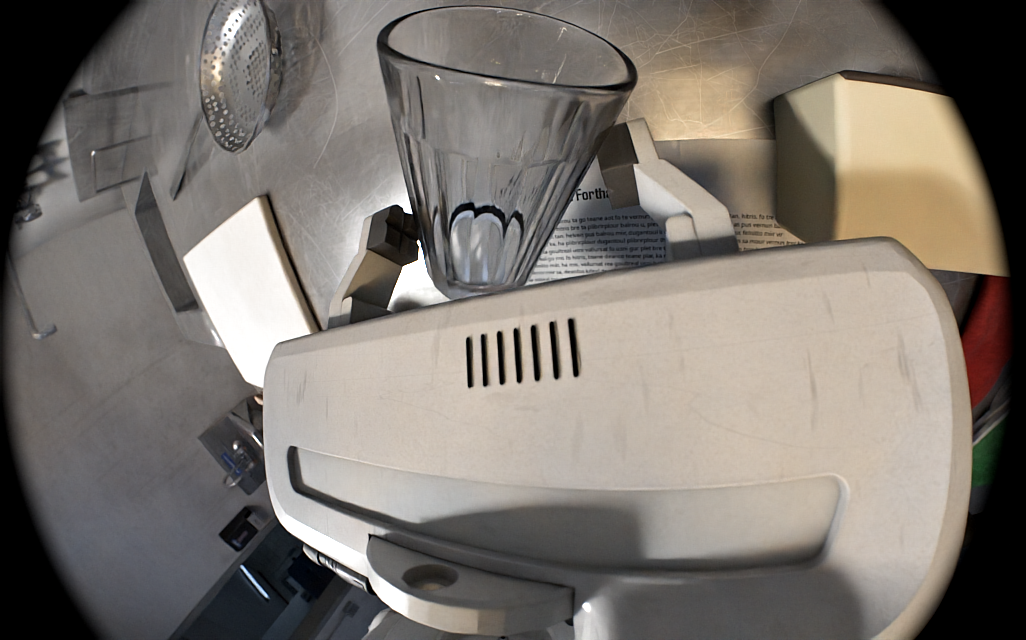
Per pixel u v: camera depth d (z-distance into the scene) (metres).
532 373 0.057
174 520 0.918
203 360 1.137
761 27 0.073
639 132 0.065
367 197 0.200
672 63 0.099
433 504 0.065
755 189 0.112
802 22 0.062
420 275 0.218
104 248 0.676
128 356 0.809
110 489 0.674
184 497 0.988
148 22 0.155
